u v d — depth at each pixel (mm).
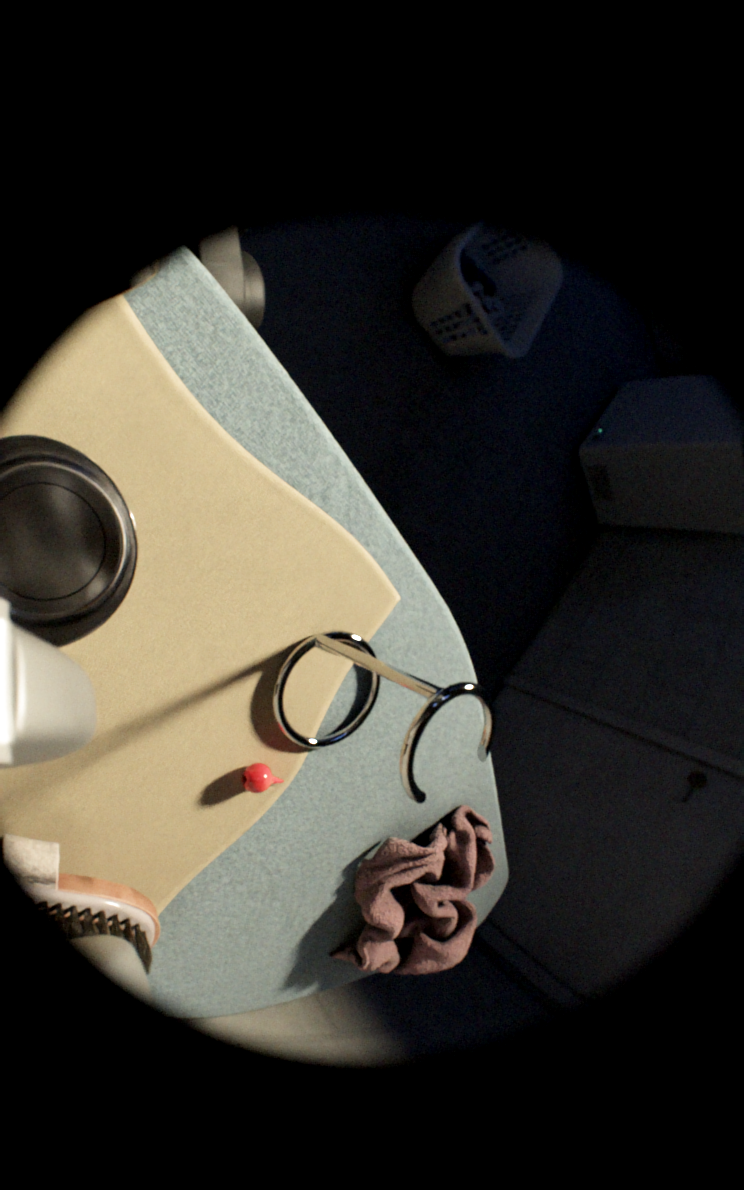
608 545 2059
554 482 1780
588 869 1227
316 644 196
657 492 1646
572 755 1511
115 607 112
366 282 1011
